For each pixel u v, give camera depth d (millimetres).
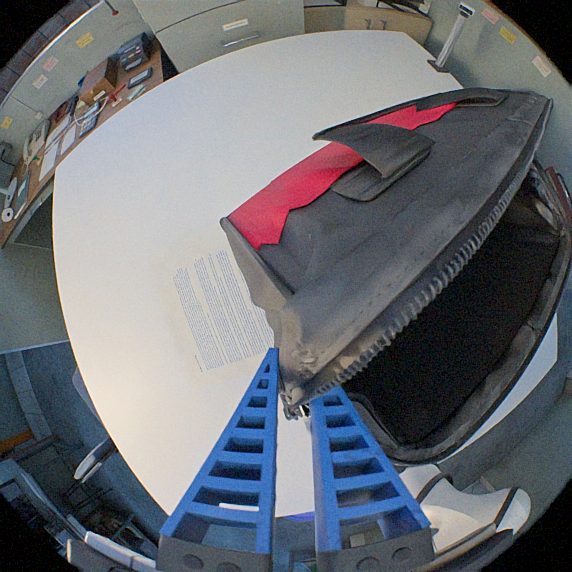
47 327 1044
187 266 462
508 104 79
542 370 364
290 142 452
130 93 579
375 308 54
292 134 452
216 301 455
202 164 468
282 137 454
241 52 475
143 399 466
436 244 52
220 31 431
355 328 57
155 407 463
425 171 83
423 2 328
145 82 599
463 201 54
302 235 107
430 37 588
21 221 715
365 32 444
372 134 97
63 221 510
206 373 453
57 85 507
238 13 371
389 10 470
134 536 1173
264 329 445
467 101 121
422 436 147
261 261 103
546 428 836
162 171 477
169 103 487
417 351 222
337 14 524
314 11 506
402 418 171
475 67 494
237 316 450
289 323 70
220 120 469
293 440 433
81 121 631
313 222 99
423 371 198
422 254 53
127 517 1237
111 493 1382
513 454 967
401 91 431
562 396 927
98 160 503
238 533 1251
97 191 497
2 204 705
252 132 460
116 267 480
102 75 517
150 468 462
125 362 472
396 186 88
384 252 60
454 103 127
